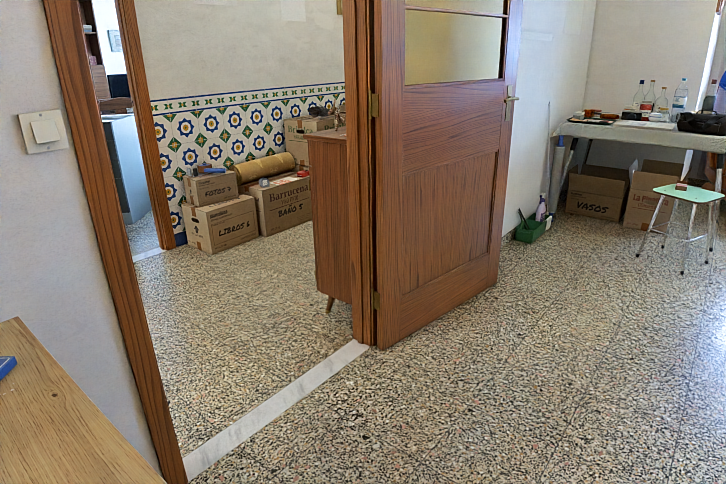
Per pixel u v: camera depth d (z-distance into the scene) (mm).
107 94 6136
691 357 1892
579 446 1481
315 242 2177
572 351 1966
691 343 1984
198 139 3095
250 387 1798
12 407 635
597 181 3414
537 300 2383
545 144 3295
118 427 1158
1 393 662
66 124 912
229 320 2263
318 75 3822
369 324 1997
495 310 2301
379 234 1798
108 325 1080
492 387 1769
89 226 995
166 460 1288
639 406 1639
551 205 3418
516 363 1902
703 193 2598
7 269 885
